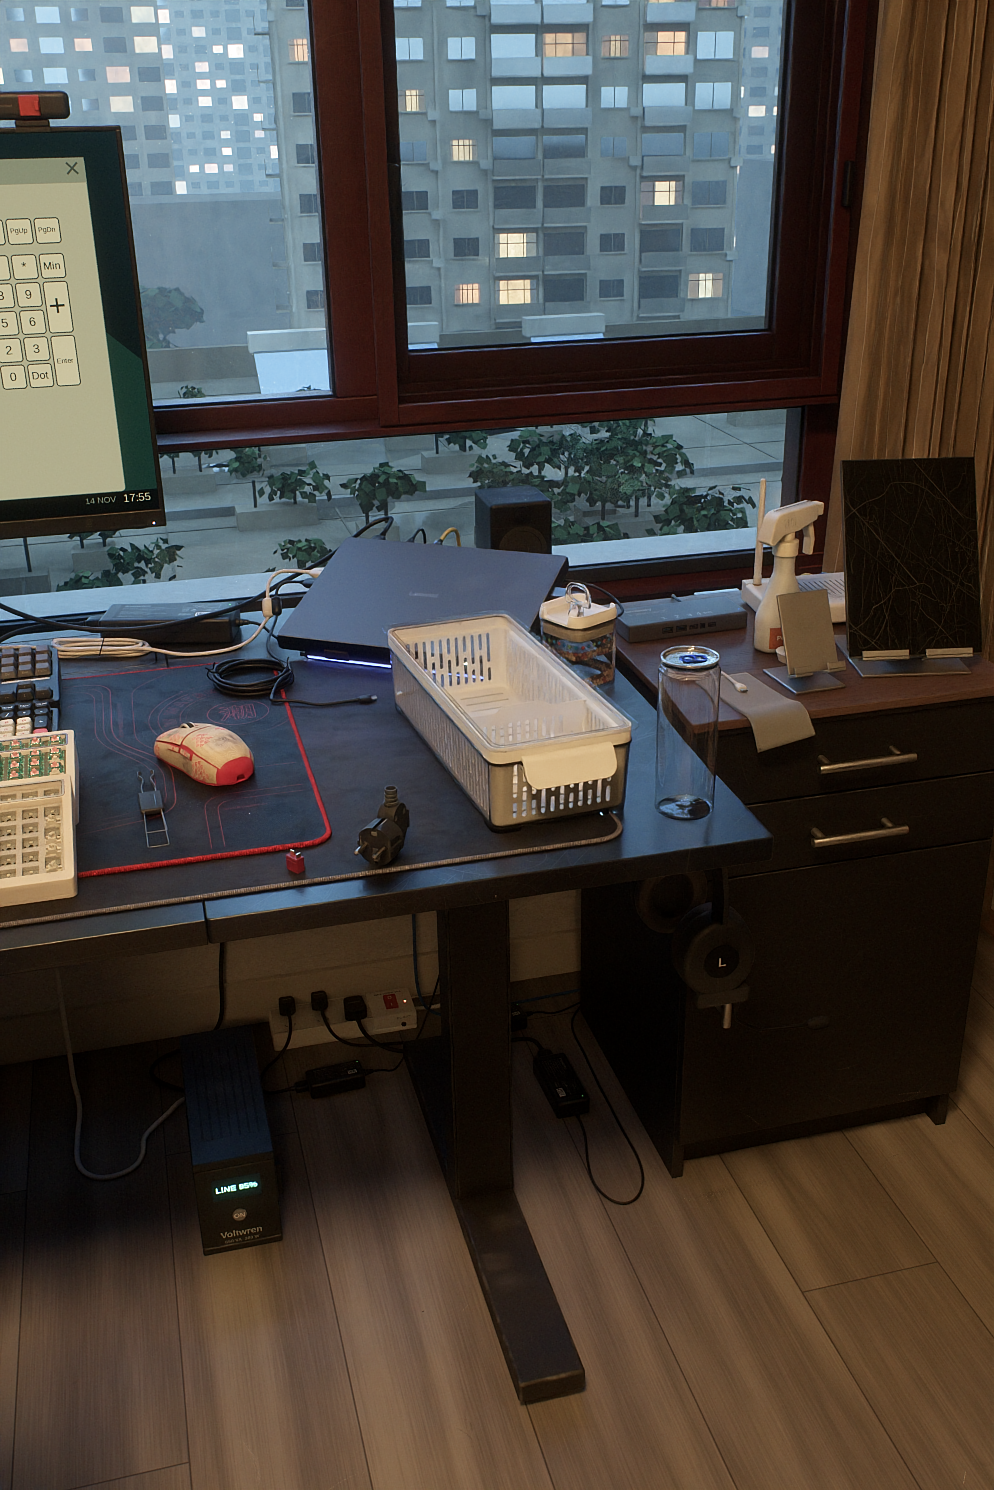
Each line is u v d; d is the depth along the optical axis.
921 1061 2.002
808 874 1.819
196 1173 1.818
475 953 1.754
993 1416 1.629
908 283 2.039
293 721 1.586
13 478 1.592
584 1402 1.655
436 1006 2.364
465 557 1.841
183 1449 1.606
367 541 1.899
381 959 2.366
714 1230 1.902
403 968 2.374
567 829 1.352
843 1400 1.652
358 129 1.929
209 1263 1.863
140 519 1.645
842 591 2.007
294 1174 2.014
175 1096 2.176
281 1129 2.102
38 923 1.218
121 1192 1.986
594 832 1.346
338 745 1.536
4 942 1.192
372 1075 2.215
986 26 1.941
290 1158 2.045
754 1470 1.570
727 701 1.733
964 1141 2.054
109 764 1.492
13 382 1.553
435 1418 1.639
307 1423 1.635
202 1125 1.883
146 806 1.383
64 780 1.333
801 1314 1.769
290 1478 1.571
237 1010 2.324
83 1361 1.721
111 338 1.560
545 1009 2.367
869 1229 1.899
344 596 1.808
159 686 1.688
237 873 1.285
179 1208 1.956
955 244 2.030
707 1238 1.889
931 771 1.804
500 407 2.058
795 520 1.829
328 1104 2.153
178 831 1.352
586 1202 1.954
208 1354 1.728
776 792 1.756
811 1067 1.953
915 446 2.147
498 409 2.058
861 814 1.803
